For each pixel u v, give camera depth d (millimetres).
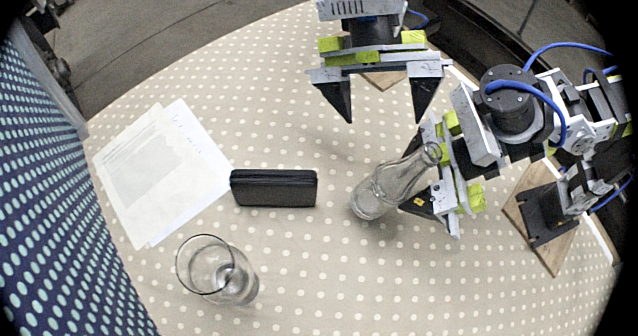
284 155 579
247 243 499
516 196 518
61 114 514
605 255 450
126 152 581
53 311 191
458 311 437
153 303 442
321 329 434
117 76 1781
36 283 189
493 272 466
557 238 475
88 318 249
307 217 522
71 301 237
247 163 570
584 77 304
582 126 207
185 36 1947
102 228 469
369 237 505
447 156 342
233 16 2047
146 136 600
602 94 209
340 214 525
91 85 1760
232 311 445
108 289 350
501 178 559
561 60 2074
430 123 400
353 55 366
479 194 322
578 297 414
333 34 737
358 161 574
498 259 477
